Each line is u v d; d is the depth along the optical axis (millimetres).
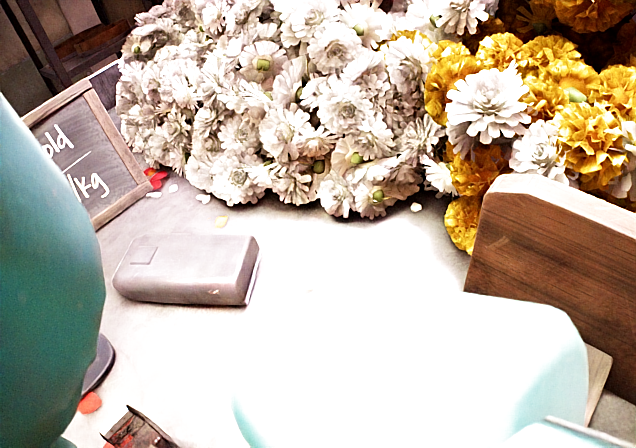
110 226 390
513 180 158
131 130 476
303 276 290
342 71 305
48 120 330
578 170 156
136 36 451
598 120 151
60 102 332
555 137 166
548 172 167
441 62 219
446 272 264
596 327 156
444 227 294
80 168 363
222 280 265
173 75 378
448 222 263
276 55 310
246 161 343
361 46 295
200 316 281
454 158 237
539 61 216
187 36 483
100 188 381
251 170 336
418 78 257
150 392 240
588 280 145
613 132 147
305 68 316
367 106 281
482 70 194
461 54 219
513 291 189
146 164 469
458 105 199
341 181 312
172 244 302
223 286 264
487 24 265
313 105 292
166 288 275
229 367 245
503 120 177
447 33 281
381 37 284
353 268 286
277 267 302
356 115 285
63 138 344
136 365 258
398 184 309
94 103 354
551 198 140
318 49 284
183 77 350
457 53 233
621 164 148
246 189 351
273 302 278
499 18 278
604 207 130
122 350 270
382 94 283
